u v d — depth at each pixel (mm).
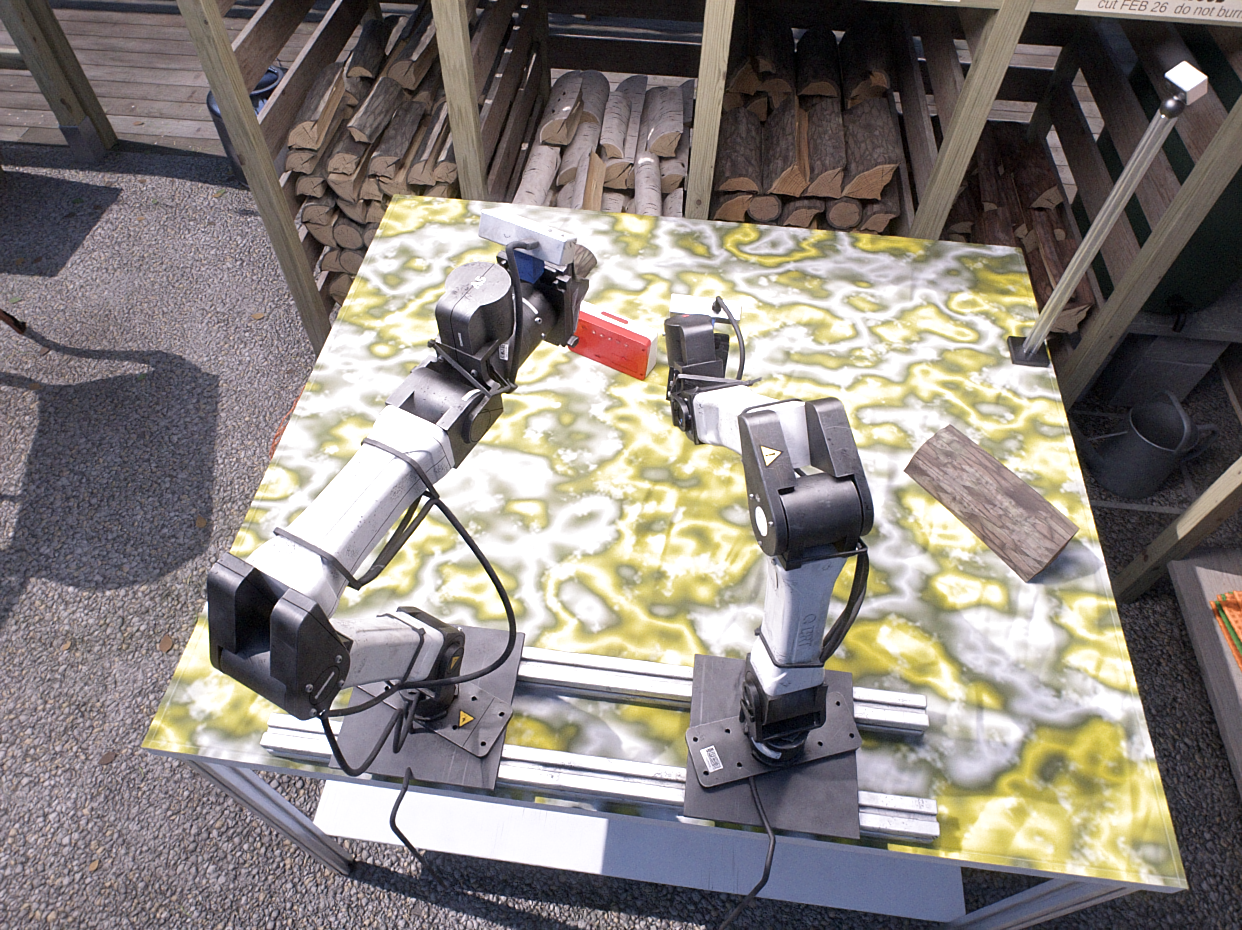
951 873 1518
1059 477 1257
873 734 1022
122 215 3023
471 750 952
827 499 692
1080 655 1085
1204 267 2041
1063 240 2032
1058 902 1107
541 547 1179
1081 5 1334
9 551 2176
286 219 1917
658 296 1492
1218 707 1714
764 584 1146
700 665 1026
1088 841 948
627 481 1248
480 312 697
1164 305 2169
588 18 3903
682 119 2042
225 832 1767
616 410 1331
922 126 1808
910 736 1020
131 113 3428
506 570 1156
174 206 3056
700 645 1091
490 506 1220
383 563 677
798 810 924
